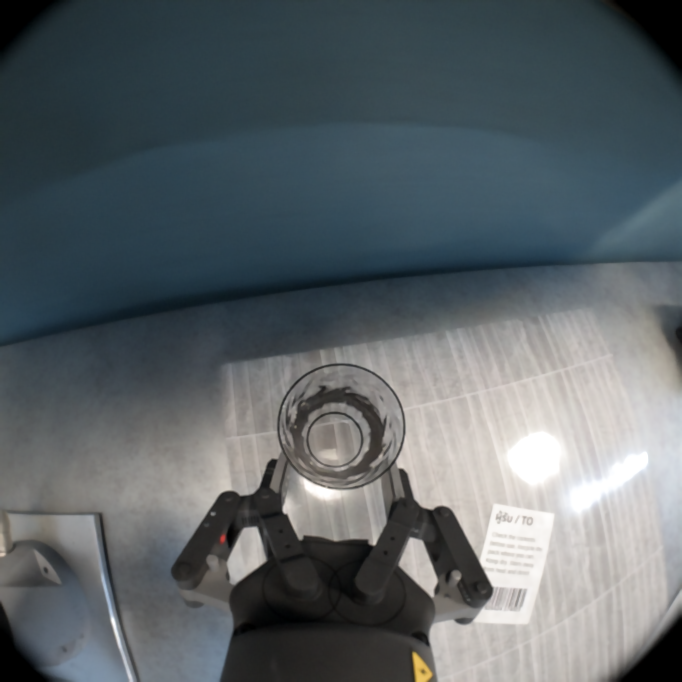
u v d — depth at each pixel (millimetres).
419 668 60
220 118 163
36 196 162
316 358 297
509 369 300
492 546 228
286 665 57
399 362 299
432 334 313
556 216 302
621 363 311
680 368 313
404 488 170
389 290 333
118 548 212
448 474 256
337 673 54
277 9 108
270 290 356
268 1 103
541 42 125
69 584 170
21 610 115
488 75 153
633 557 210
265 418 271
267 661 59
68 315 303
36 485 223
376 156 214
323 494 247
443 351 305
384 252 328
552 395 290
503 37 127
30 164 139
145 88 130
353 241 304
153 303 327
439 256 351
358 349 302
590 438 270
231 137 178
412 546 230
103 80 115
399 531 128
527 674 168
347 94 164
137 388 276
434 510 147
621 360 313
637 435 270
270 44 127
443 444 267
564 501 243
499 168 234
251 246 282
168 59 119
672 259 451
